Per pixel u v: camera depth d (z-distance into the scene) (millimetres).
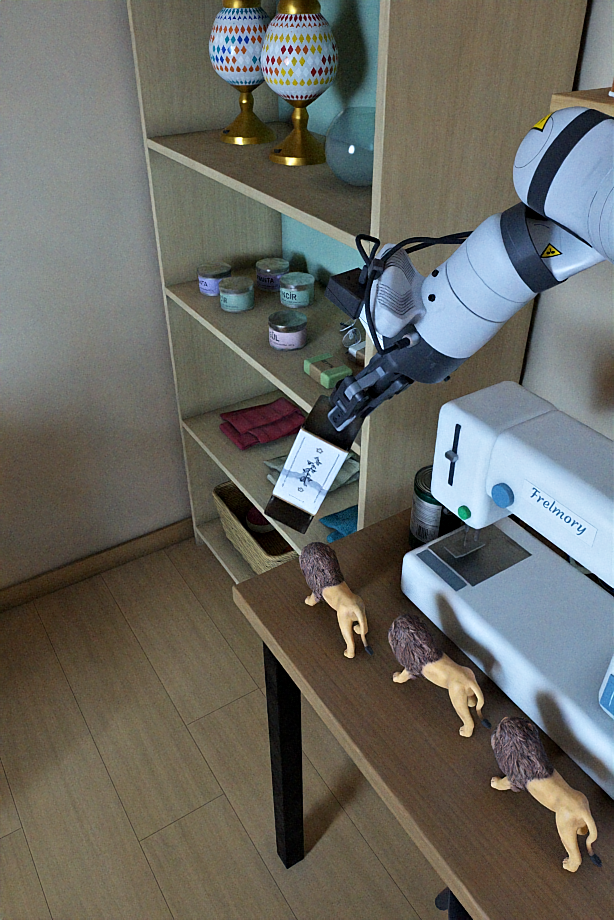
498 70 874
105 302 1635
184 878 1346
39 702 1665
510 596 834
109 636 1826
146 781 1506
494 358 1151
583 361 1115
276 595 939
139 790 1490
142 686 1702
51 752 1560
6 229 1441
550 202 450
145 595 1942
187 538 2122
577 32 911
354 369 1310
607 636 785
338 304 671
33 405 1664
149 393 1820
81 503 1872
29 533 1831
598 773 702
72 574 1954
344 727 780
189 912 1296
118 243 1583
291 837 1297
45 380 1649
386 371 639
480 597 834
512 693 786
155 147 1419
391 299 569
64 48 1336
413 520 984
